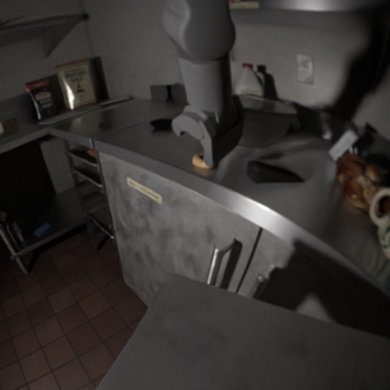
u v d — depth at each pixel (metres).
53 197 1.887
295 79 0.489
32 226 1.602
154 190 0.549
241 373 0.126
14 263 1.655
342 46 0.239
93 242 1.517
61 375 0.954
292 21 0.304
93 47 1.400
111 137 0.664
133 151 0.532
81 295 1.320
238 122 0.271
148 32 0.930
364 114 0.303
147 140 0.584
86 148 1.119
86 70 1.311
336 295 0.206
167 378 0.140
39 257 1.656
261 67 0.584
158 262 0.718
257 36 0.498
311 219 0.241
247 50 0.583
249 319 0.157
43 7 1.038
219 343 0.150
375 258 0.151
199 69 0.189
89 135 0.735
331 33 0.241
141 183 0.586
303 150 0.422
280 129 0.375
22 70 1.283
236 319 0.161
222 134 0.277
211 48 0.154
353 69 0.254
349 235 0.196
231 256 0.408
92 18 1.179
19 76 1.298
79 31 1.287
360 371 0.075
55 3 1.052
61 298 1.327
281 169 0.329
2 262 1.691
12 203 1.800
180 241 0.552
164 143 0.544
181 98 1.044
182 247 0.556
